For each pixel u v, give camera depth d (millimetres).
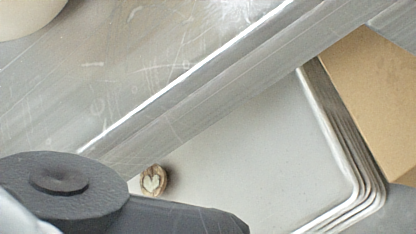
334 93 910
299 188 876
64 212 85
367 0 272
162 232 88
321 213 853
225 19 273
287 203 881
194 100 292
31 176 89
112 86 296
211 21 276
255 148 915
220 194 931
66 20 315
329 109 879
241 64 282
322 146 868
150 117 292
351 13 276
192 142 966
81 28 310
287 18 265
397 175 707
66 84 310
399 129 712
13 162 93
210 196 939
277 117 906
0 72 332
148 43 290
